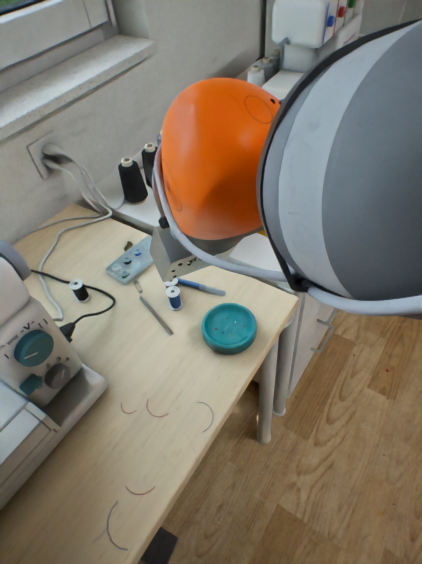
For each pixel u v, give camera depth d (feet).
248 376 2.089
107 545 1.647
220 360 2.163
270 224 0.691
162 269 1.761
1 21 2.748
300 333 3.324
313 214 0.567
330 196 0.527
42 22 2.952
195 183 1.004
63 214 3.188
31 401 1.867
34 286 2.678
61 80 3.015
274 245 0.731
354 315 5.174
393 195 0.455
